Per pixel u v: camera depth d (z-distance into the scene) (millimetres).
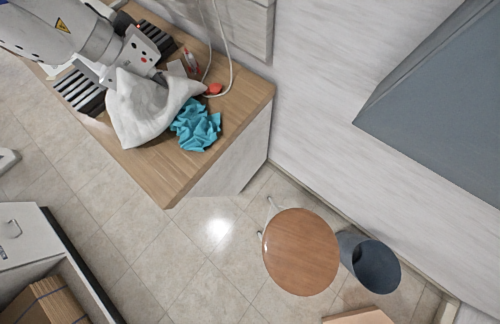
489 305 661
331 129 415
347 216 1033
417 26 172
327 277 495
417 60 145
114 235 1145
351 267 771
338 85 295
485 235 354
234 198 1185
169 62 444
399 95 153
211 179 445
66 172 1325
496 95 111
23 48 181
